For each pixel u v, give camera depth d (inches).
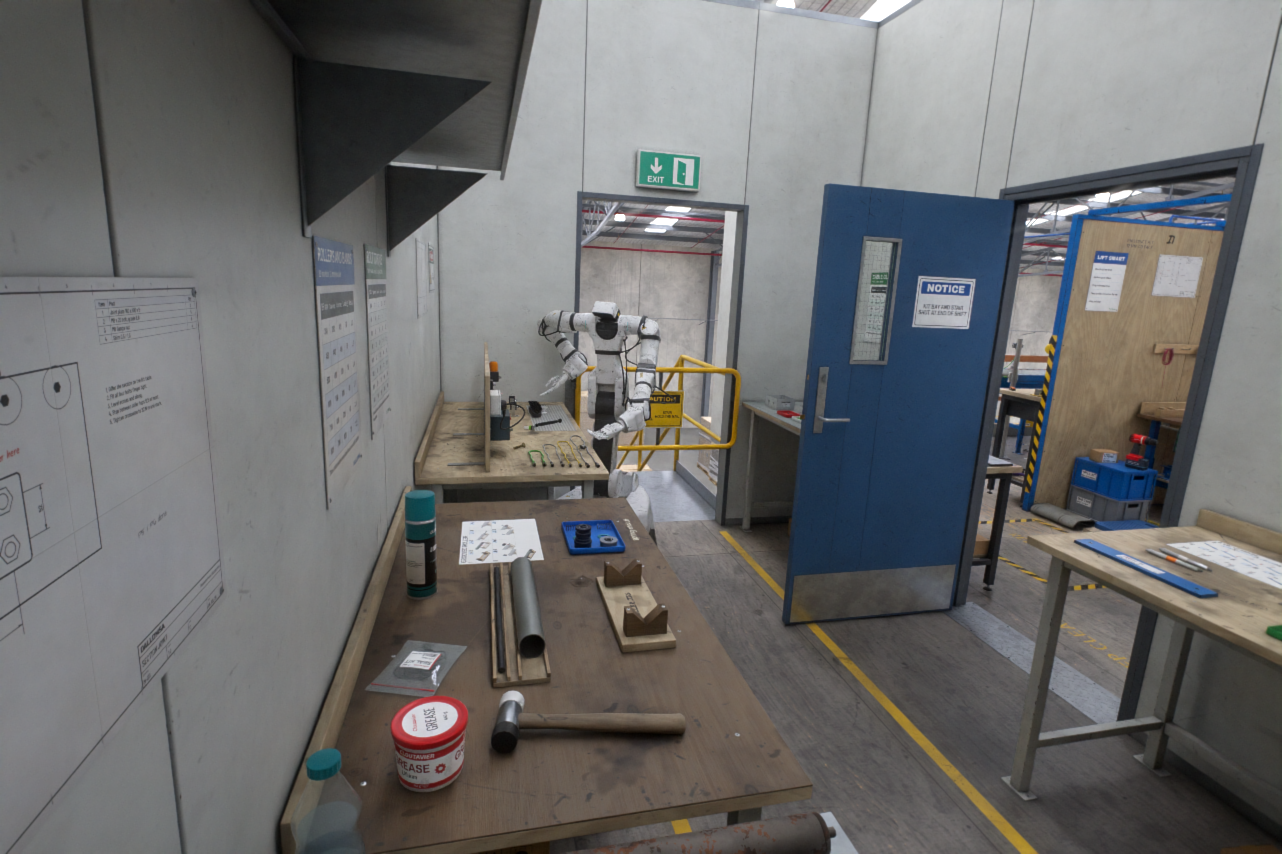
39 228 14.14
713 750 39.13
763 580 139.63
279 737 30.55
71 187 15.25
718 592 133.11
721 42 145.57
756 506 167.62
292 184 33.02
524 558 59.57
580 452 107.00
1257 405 78.57
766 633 117.96
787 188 156.25
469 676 45.30
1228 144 81.51
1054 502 196.08
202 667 22.23
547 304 148.44
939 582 127.31
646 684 45.32
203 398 22.09
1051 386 186.74
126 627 17.27
